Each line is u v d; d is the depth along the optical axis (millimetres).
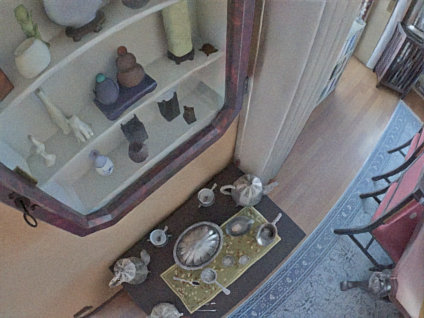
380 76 2155
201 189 1132
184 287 920
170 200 951
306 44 444
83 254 726
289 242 980
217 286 918
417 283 776
